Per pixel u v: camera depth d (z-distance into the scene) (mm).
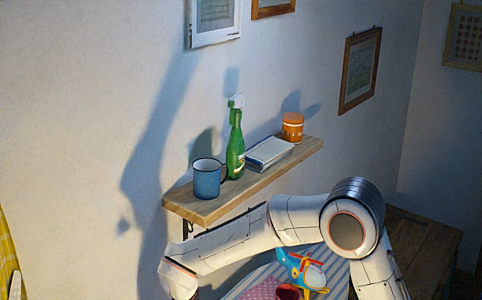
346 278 1706
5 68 889
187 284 988
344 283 1679
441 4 2932
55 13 948
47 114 980
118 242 1226
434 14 2971
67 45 985
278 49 1675
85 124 1063
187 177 1403
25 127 947
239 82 1520
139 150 1217
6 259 936
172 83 1265
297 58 1803
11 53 892
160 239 1361
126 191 1210
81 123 1054
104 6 1039
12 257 945
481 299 2133
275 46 1654
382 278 784
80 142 1062
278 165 1534
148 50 1170
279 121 1792
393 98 2894
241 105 1393
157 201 1316
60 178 1039
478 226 3101
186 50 1283
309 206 821
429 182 3235
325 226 787
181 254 988
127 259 1267
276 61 1681
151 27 1163
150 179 1273
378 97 2665
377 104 2676
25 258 1010
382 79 2655
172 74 1258
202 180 1290
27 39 912
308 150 1663
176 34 1239
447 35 2934
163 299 1433
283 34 1681
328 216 779
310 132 2037
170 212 1372
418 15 2949
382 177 3060
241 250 899
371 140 2725
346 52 2139
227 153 1406
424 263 2426
